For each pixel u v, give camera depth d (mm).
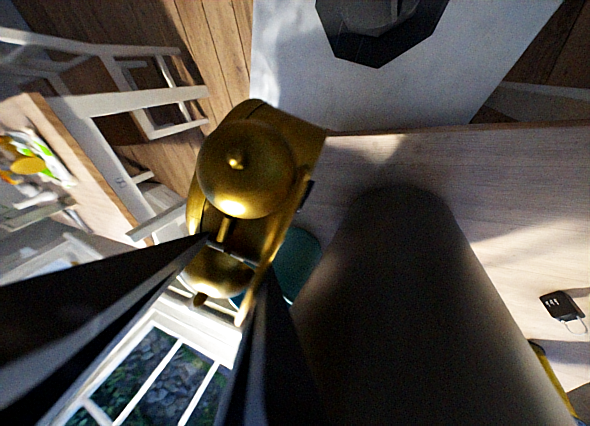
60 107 635
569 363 350
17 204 905
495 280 316
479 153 232
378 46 325
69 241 1356
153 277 60
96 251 1330
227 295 103
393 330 109
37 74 972
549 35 600
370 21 261
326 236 410
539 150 211
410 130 255
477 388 91
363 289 136
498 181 240
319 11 329
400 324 112
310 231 421
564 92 395
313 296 150
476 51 292
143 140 945
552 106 390
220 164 68
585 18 561
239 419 61
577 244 245
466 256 180
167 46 1113
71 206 925
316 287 159
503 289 320
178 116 1371
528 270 287
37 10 1332
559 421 95
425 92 341
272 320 66
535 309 317
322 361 101
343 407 83
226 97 1144
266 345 57
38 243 1328
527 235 261
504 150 222
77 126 678
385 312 118
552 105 390
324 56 369
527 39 269
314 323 124
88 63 802
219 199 72
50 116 607
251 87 456
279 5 352
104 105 734
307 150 102
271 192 73
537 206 239
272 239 63
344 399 85
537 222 249
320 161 319
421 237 183
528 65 648
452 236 199
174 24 1025
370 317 117
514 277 301
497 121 752
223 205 74
